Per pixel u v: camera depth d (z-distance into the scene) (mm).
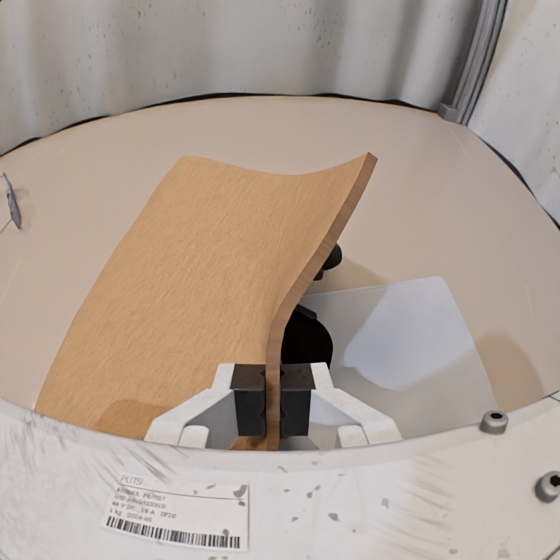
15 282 180
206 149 293
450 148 365
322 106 387
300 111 368
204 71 362
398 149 333
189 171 174
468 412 153
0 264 188
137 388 109
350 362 170
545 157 302
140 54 294
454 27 306
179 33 293
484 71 342
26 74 224
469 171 333
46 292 180
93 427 96
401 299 199
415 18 313
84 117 351
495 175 344
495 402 156
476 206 285
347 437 56
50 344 158
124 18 232
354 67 390
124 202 239
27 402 131
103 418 99
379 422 60
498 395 163
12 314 164
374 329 184
